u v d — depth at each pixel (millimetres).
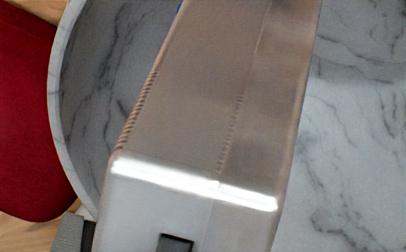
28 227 358
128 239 108
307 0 143
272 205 103
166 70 120
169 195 104
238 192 104
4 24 286
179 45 126
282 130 114
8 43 283
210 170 105
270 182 105
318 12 142
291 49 130
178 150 107
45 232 358
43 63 284
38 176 293
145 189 105
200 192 104
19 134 285
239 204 104
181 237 107
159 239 111
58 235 117
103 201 106
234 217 104
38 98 281
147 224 106
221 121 113
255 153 109
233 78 121
